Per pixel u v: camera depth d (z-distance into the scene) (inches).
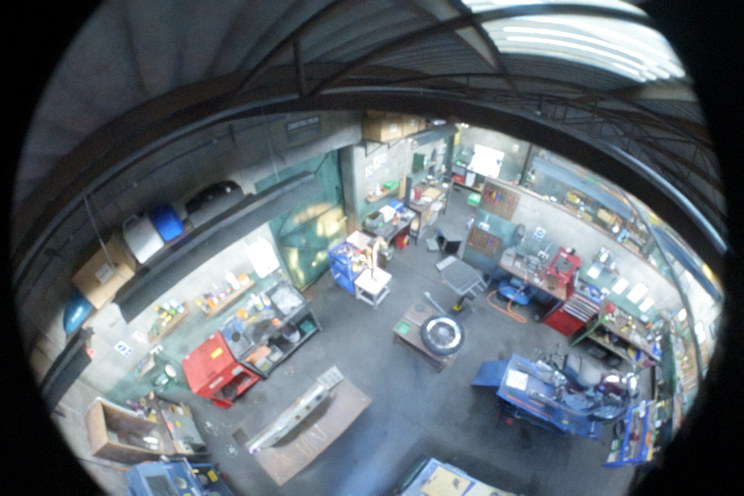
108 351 33.33
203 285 71.51
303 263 135.04
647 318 50.01
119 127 17.35
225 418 74.12
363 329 122.47
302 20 20.43
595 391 37.87
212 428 67.30
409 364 104.47
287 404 86.69
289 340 105.46
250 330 85.26
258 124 63.32
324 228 136.86
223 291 76.81
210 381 63.49
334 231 146.71
